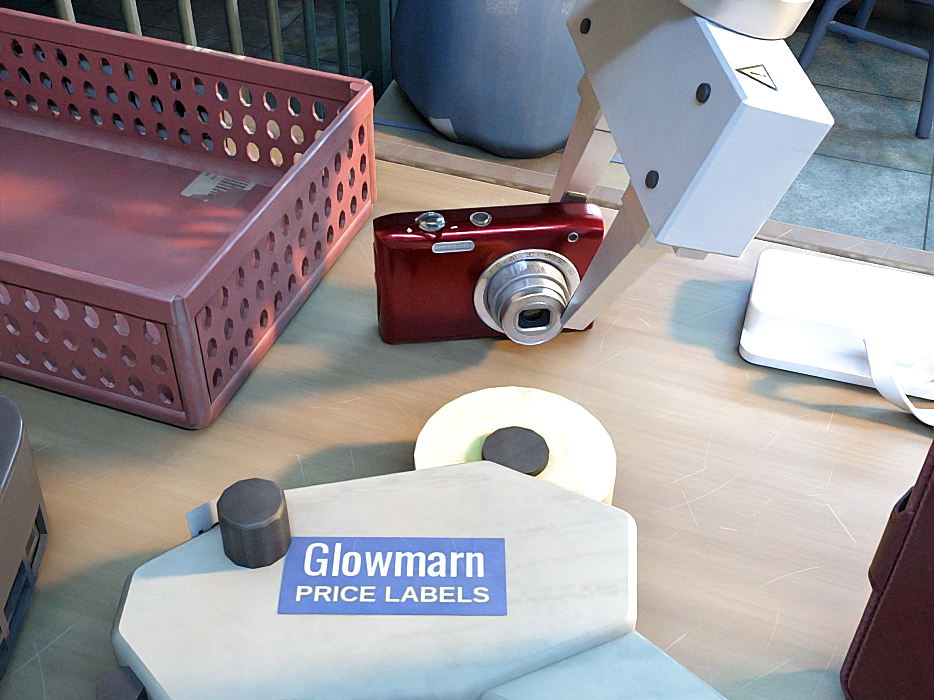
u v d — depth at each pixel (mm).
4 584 358
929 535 306
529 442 406
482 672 335
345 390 470
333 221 518
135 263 528
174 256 532
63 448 443
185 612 349
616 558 367
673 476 437
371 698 329
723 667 374
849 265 508
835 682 371
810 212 2199
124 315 417
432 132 1545
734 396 471
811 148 358
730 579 401
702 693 335
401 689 330
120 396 450
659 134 384
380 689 330
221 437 449
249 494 359
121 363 436
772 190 369
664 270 535
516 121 1423
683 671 341
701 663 375
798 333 487
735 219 376
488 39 1365
